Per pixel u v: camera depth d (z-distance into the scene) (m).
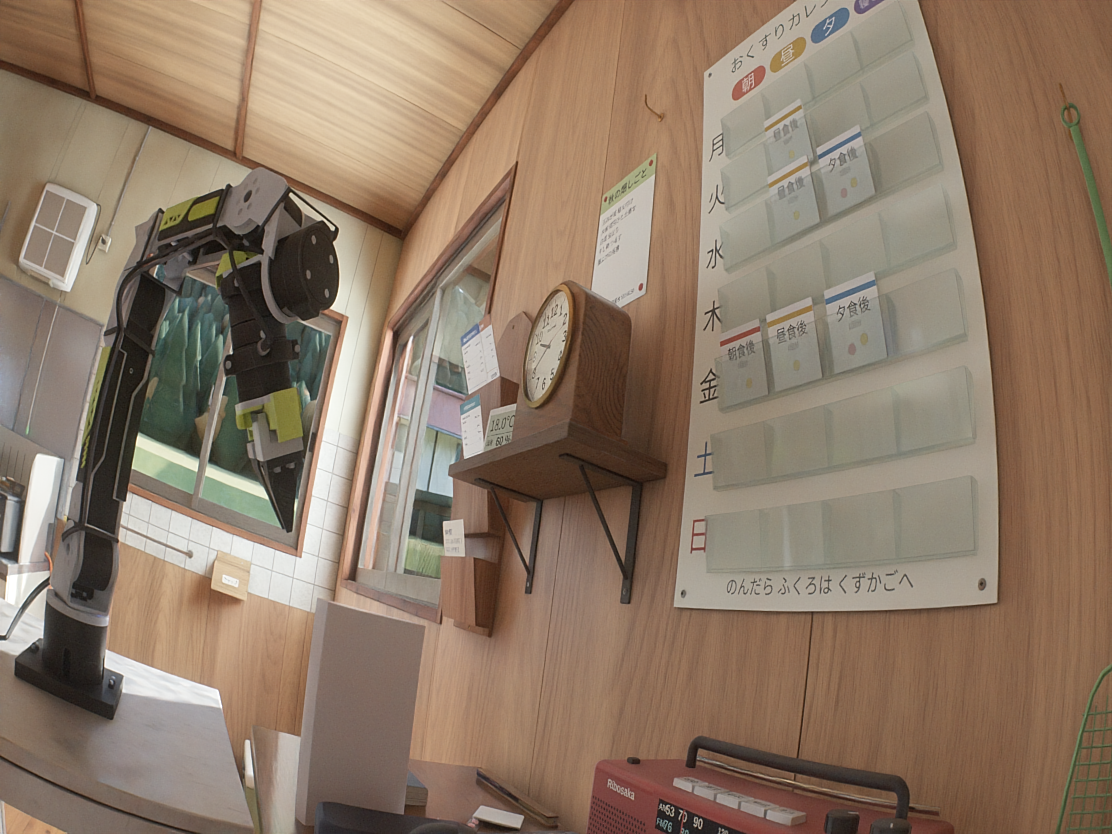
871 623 0.419
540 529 0.925
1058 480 0.296
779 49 0.661
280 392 0.414
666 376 0.739
